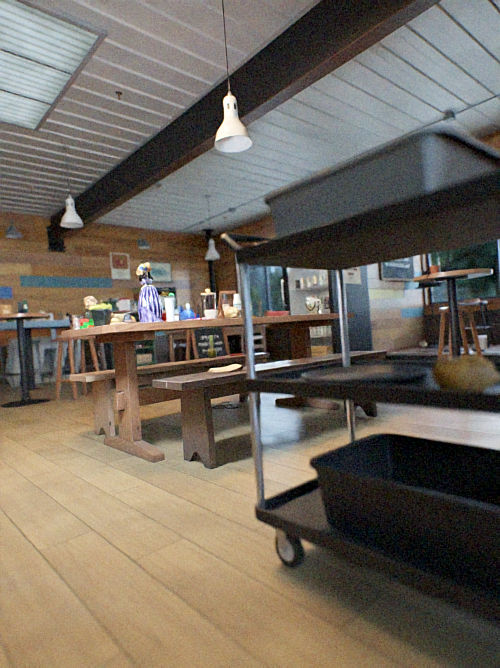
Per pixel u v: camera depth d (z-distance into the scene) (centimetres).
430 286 643.8
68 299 872.8
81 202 732.4
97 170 637.1
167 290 989.8
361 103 504.6
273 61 381.6
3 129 506.8
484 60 442.8
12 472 233.3
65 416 398.4
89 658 92.8
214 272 1120.0
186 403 224.5
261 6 341.8
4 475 229.1
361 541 104.9
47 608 111.2
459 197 75.6
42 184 683.5
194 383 204.0
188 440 225.3
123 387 252.0
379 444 135.3
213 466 211.6
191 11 344.1
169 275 1027.2
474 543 84.9
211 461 211.1
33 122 487.9
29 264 828.2
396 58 422.2
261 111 407.0
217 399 429.2
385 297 626.6
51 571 128.8
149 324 222.7
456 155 92.9
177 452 245.9
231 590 112.0
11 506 183.7
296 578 115.0
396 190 92.3
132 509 169.3
